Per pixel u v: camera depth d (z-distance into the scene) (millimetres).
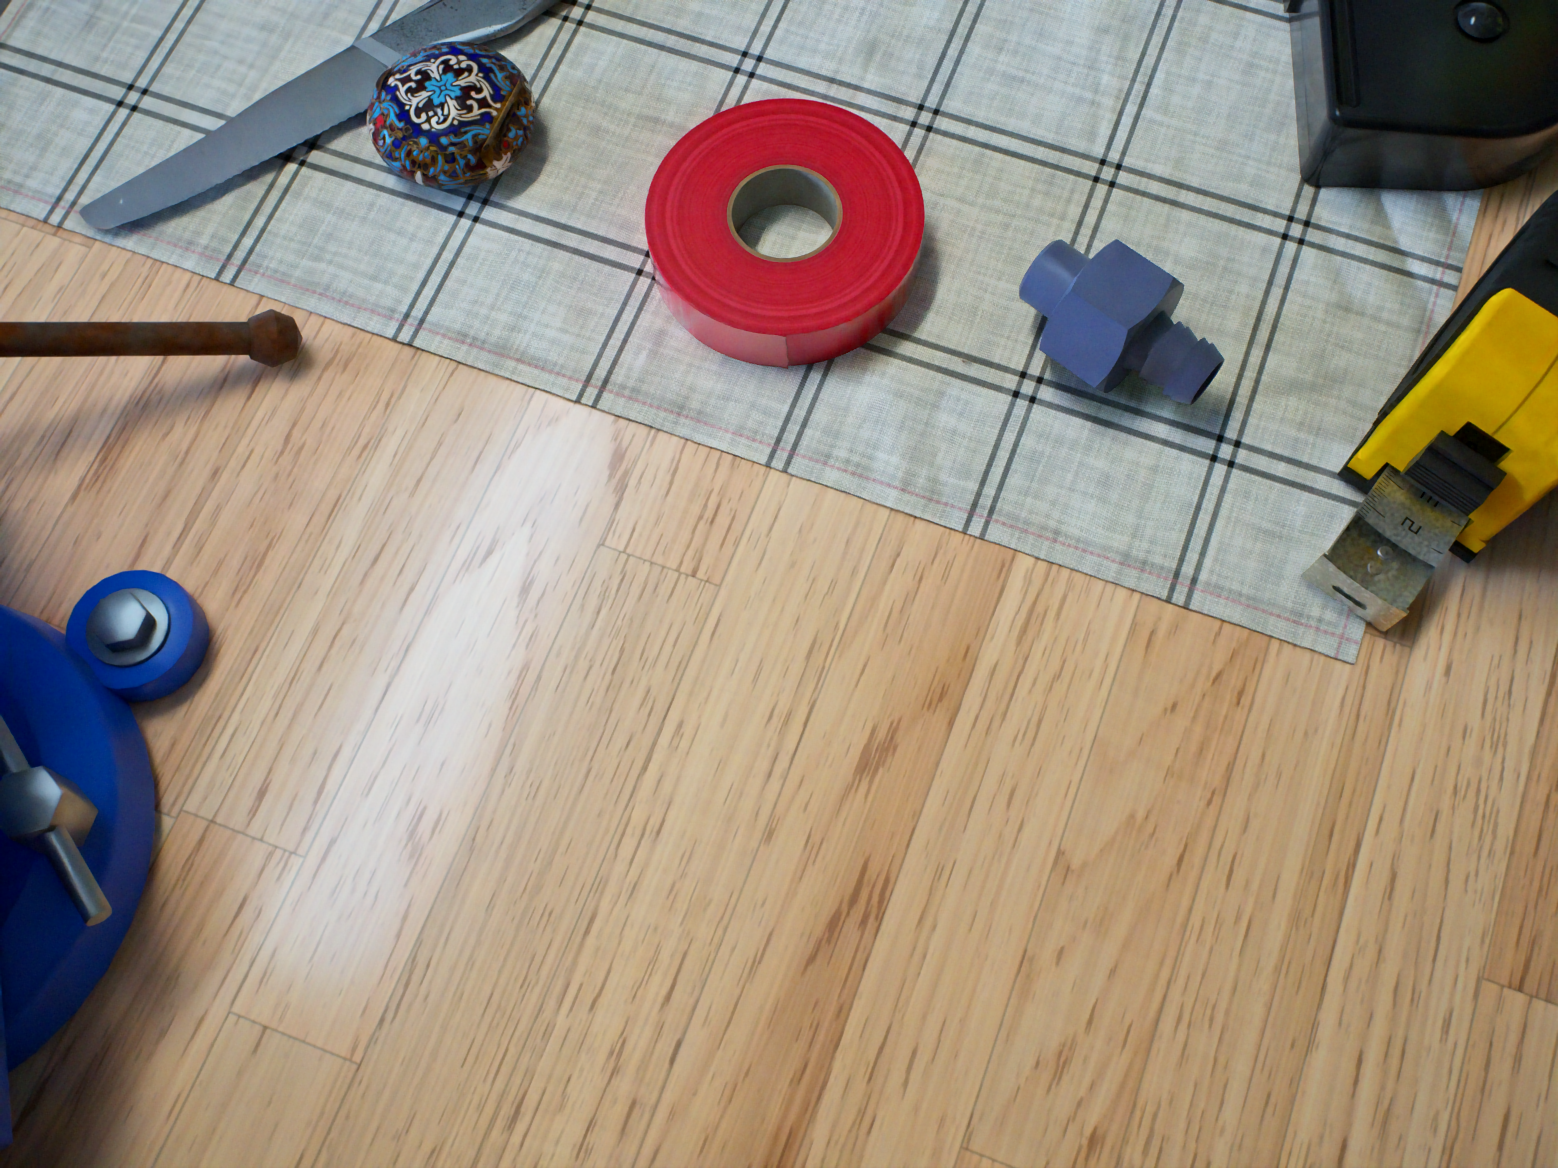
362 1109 408
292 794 437
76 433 477
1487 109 476
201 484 471
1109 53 521
